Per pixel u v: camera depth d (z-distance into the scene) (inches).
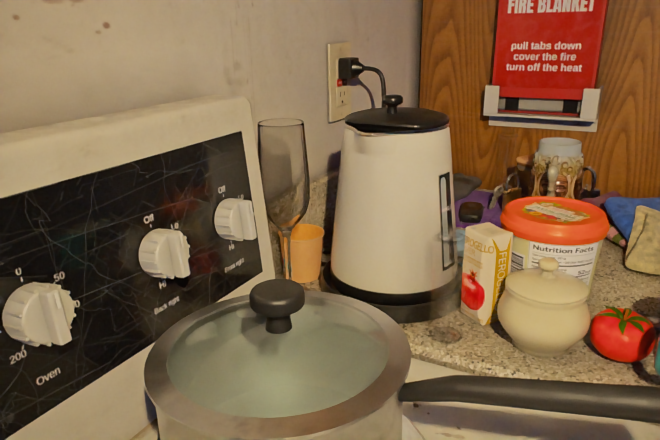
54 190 15.88
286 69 29.68
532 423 19.43
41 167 15.55
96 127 17.22
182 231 20.23
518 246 25.09
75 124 17.56
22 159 15.08
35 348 15.68
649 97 38.55
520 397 13.87
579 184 35.48
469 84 43.87
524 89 40.49
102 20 19.62
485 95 41.64
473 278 24.71
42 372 15.90
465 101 44.42
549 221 24.57
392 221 24.47
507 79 40.82
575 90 38.97
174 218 19.85
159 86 22.26
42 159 15.56
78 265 16.67
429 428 19.26
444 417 19.77
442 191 24.87
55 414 16.37
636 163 40.12
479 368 22.40
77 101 19.22
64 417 16.63
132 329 18.53
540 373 21.75
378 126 24.60
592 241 23.99
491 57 42.51
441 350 23.31
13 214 14.93
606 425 19.32
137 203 18.41
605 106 39.94
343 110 35.43
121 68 20.58
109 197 17.46
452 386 14.47
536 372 21.81
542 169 35.28
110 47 20.05
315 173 33.96
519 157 39.77
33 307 14.69
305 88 31.58
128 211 18.11
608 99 39.72
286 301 14.93
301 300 15.29
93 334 17.26
